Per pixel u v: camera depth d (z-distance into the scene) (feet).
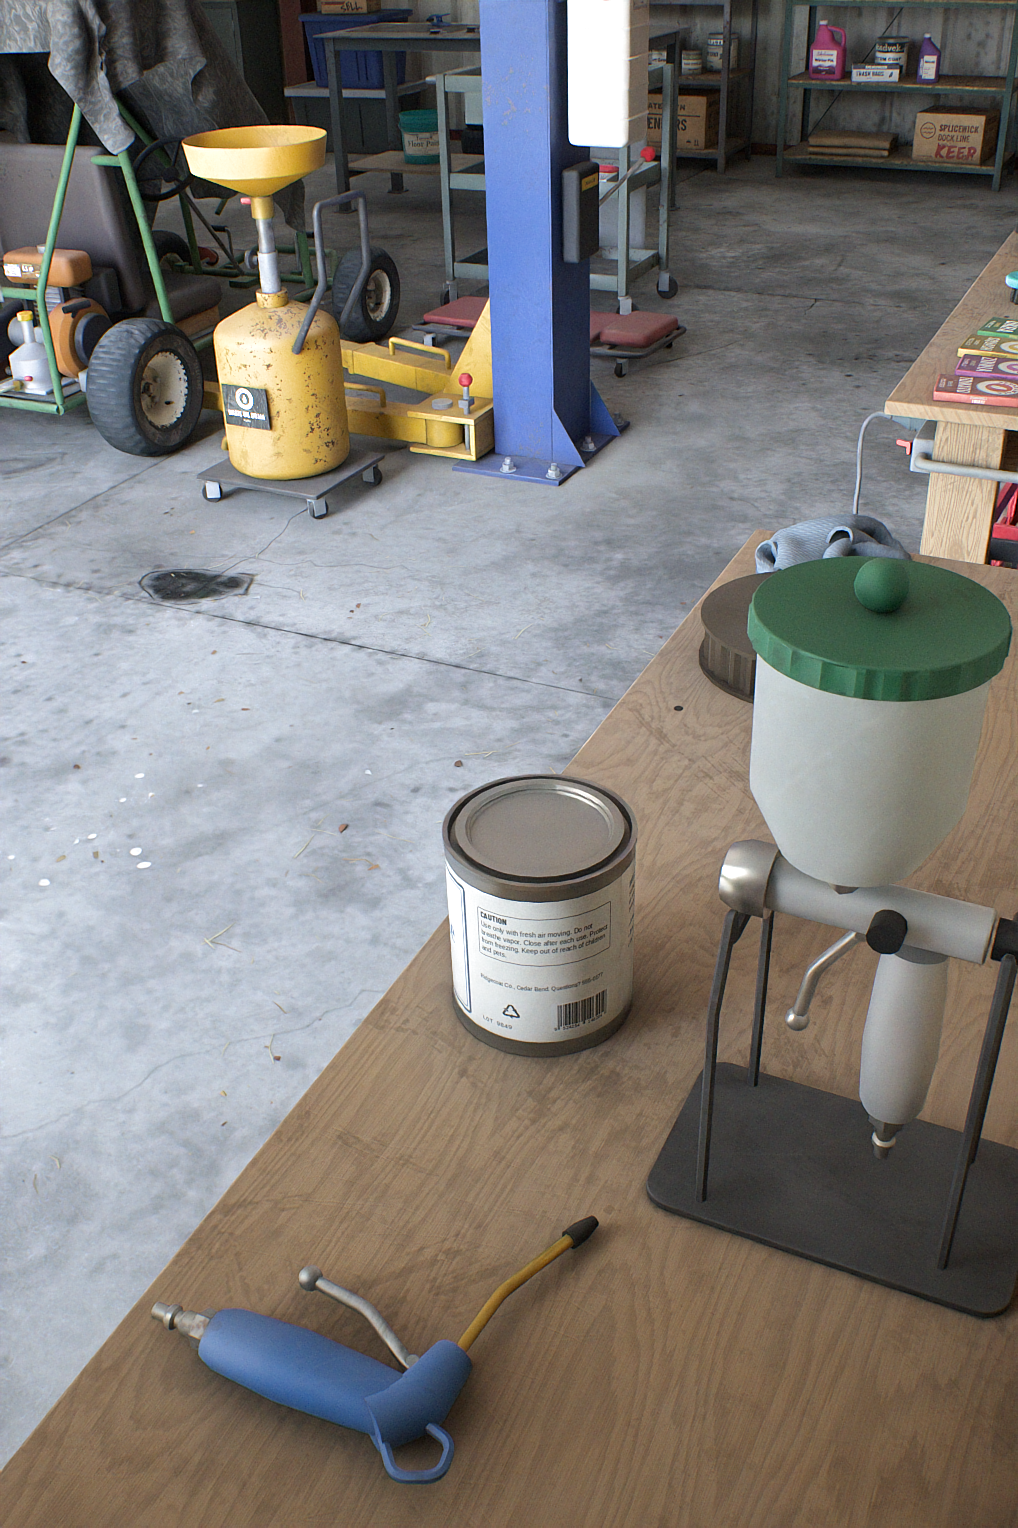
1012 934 1.972
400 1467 1.973
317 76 28.482
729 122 27.469
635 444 13.690
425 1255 2.282
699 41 26.892
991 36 24.683
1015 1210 2.298
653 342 15.537
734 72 25.495
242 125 14.642
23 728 9.433
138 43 12.854
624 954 2.642
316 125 28.770
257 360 11.686
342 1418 1.981
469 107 16.701
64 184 12.679
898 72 23.842
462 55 29.153
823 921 2.085
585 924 2.512
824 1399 2.042
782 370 15.561
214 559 11.679
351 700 9.617
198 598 11.055
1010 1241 2.247
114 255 13.843
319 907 7.703
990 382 6.063
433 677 9.855
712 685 3.837
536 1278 2.238
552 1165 2.435
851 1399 2.040
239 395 11.916
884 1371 2.077
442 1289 2.226
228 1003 7.065
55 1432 2.031
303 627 10.571
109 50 12.571
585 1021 2.637
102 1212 5.965
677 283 18.946
